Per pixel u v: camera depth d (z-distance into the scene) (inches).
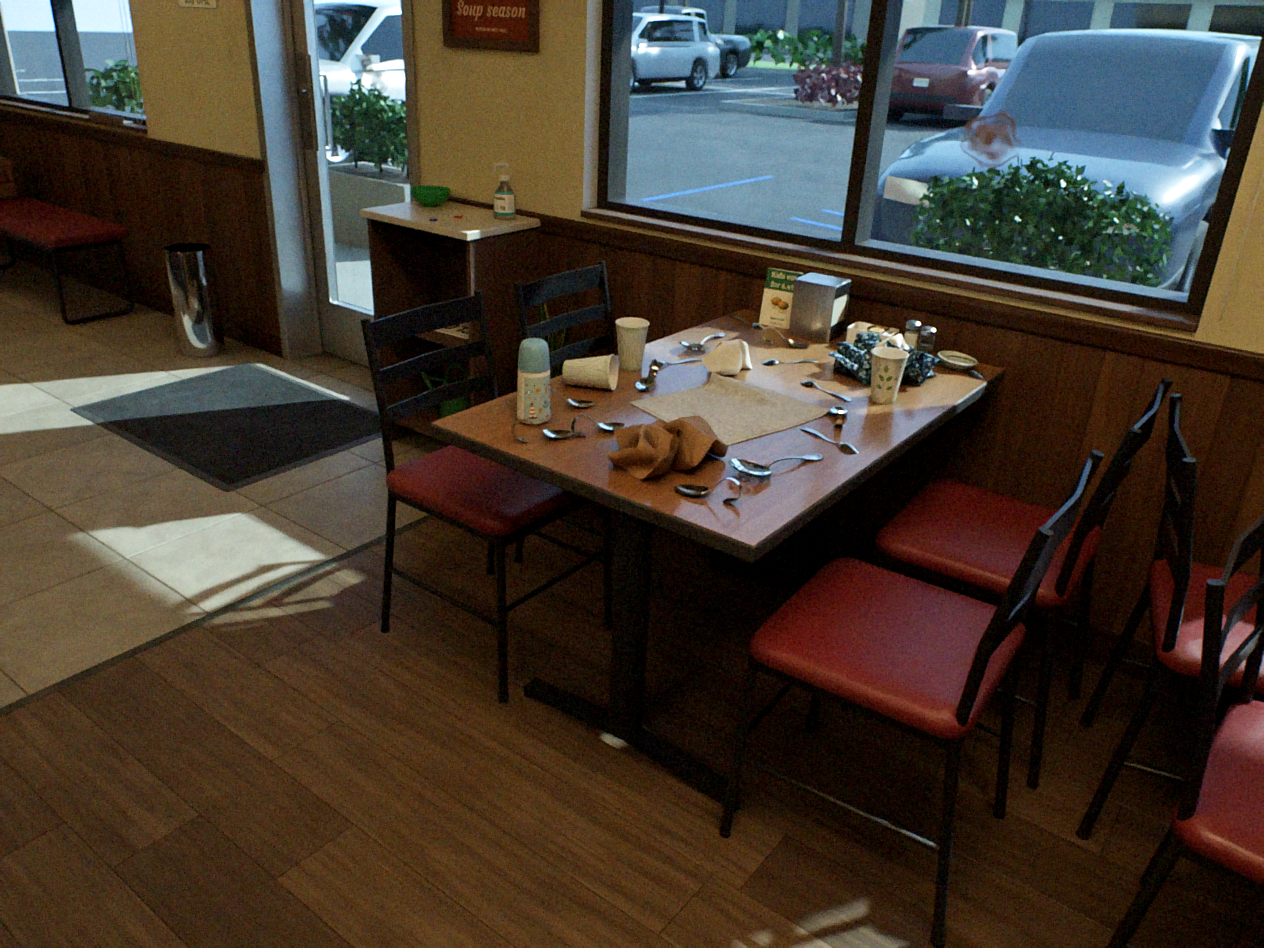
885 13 97.65
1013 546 83.78
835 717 91.99
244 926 68.82
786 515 65.35
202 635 99.99
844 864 75.95
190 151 175.76
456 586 110.28
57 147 207.51
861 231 107.58
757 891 73.27
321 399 159.75
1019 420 98.85
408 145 140.92
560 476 70.09
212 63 164.78
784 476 70.93
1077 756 88.30
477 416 79.14
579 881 73.51
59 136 205.66
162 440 142.66
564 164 125.00
